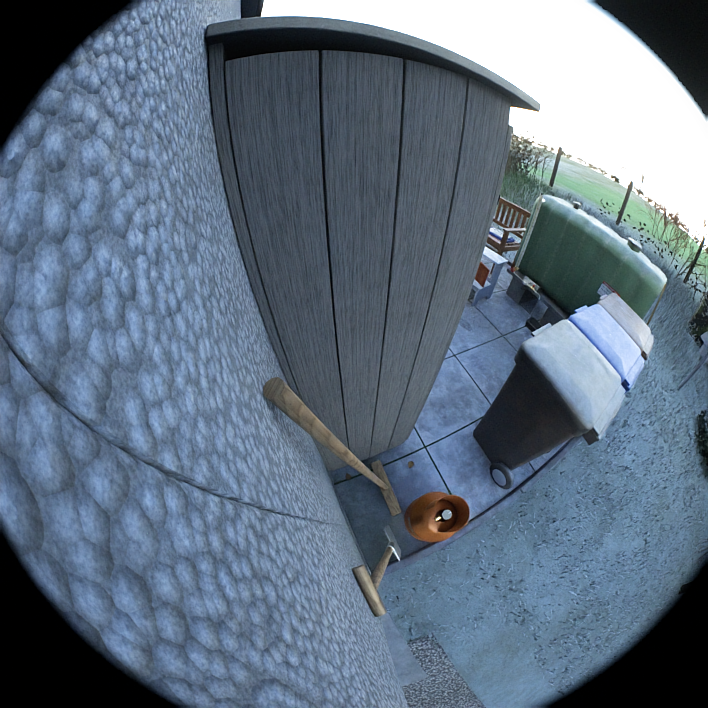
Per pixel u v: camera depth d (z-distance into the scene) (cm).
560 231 168.3
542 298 210.5
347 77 20.4
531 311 241.4
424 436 153.0
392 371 75.8
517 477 128.8
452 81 23.1
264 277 38.3
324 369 62.0
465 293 62.3
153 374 6.3
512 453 113.4
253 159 24.9
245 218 31.2
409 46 16.3
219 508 7.2
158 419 5.8
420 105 25.8
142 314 6.2
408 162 32.7
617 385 74.0
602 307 112.7
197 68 9.9
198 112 13.1
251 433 15.9
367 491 129.5
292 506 18.7
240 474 10.9
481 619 67.1
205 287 14.2
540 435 91.3
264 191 28.7
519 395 100.4
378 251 43.4
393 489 130.2
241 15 45.9
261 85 17.9
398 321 59.8
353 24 12.7
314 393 68.0
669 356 178.0
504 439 118.1
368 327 57.1
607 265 133.3
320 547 21.4
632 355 84.9
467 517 79.5
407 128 28.3
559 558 82.9
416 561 97.6
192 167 12.9
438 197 39.2
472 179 38.2
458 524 83.2
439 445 148.4
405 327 62.5
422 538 89.5
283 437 28.8
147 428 5.1
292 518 17.0
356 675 5.8
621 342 90.6
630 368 80.5
